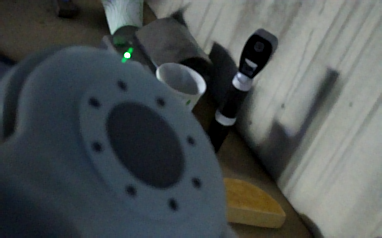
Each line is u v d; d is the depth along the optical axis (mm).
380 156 1153
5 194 205
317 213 1262
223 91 1447
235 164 1337
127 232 284
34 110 287
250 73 1217
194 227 308
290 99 1304
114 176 288
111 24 1472
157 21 1400
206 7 1481
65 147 284
